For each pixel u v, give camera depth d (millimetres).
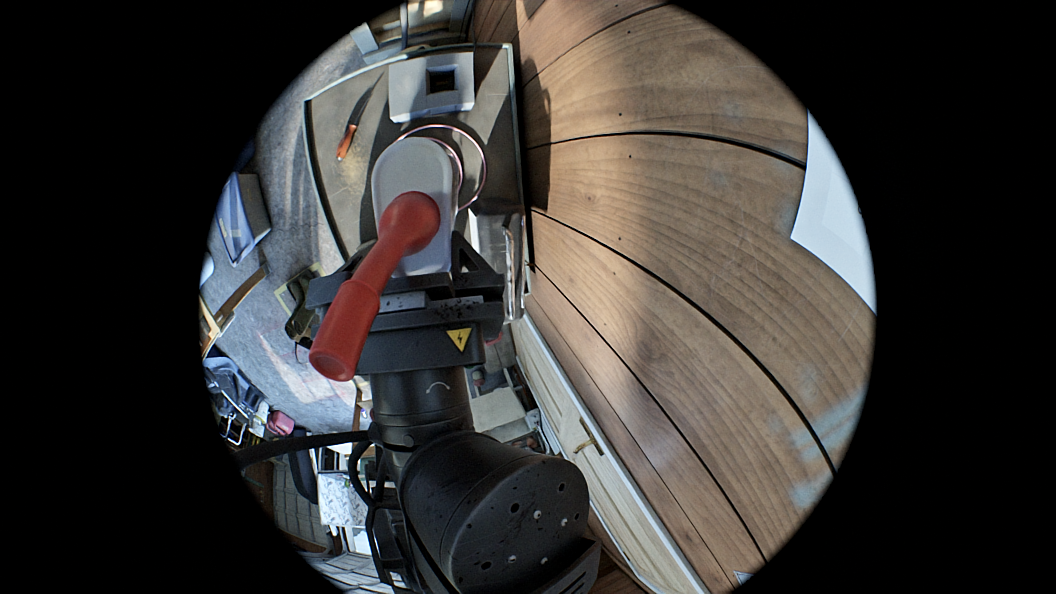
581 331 414
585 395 499
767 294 82
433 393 77
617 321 288
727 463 119
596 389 425
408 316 73
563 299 450
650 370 242
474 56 156
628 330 268
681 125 88
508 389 1707
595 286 316
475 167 334
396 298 76
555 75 162
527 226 516
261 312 599
